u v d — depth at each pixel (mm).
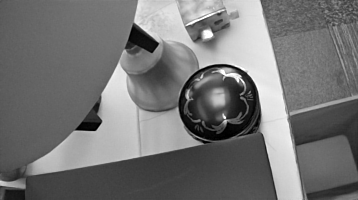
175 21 299
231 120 187
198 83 204
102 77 53
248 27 266
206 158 115
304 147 1018
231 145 113
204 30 262
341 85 1051
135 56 222
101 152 272
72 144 288
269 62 246
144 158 125
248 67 251
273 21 1257
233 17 261
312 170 978
